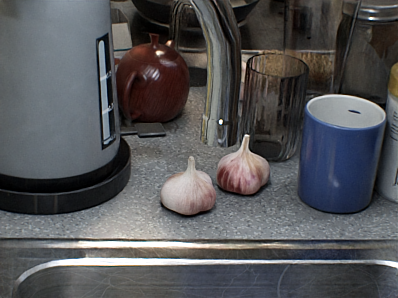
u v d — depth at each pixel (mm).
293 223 1069
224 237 1037
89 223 1041
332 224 1073
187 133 1228
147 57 1212
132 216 1059
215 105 729
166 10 1464
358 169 1067
